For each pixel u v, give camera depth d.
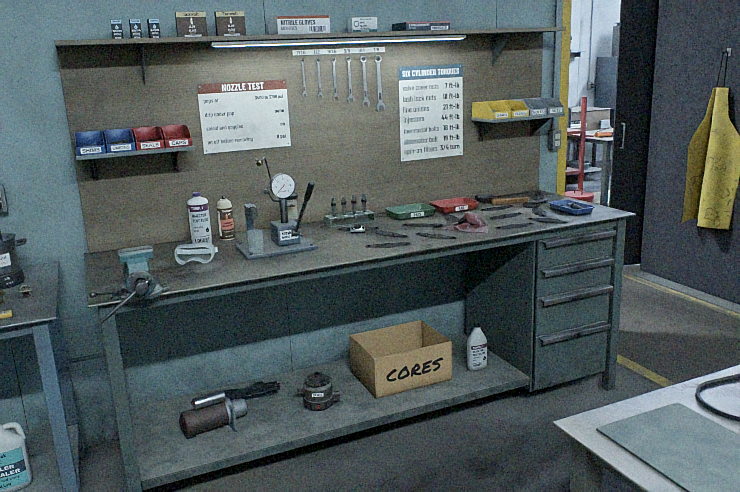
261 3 2.898
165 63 2.777
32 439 2.794
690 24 4.407
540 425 3.063
